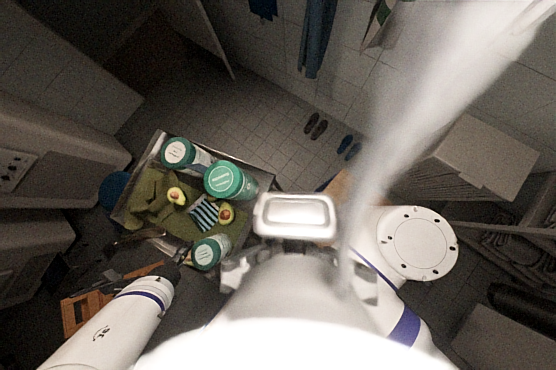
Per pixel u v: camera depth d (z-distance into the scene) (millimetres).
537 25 399
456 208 1016
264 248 143
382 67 781
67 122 1177
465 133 633
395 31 558
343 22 723
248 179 352
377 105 988
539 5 327
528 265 835
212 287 1245
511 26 379
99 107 1447
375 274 90
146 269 1196
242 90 1562
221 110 1550
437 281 1052
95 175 1320
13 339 1404
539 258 816
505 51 480
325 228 90
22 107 922
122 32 1910
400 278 243
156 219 492
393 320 209
